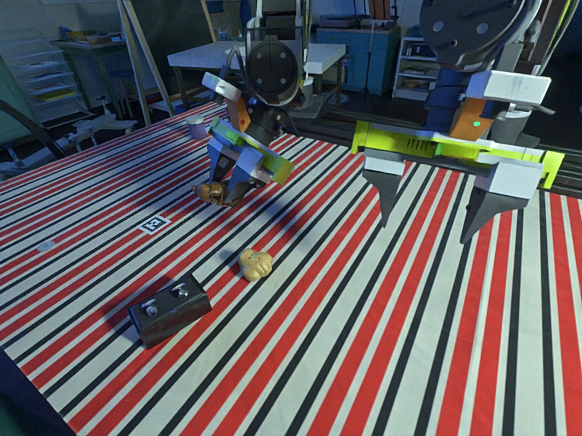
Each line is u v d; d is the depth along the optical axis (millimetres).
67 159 755
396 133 286
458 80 252
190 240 501
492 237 490
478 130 245
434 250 469
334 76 4072
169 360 340
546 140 2683
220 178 471
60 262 467
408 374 322
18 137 2795
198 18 2162
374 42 3537
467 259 452
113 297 411
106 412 299
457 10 197
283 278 431
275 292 412
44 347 356
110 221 547
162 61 2014
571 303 387
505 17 183
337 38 3737
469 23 194
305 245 485
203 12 2185
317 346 349
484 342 348
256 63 346
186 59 1652
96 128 2689
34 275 447
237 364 334
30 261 470
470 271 433
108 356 345
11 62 3016
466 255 459
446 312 381
